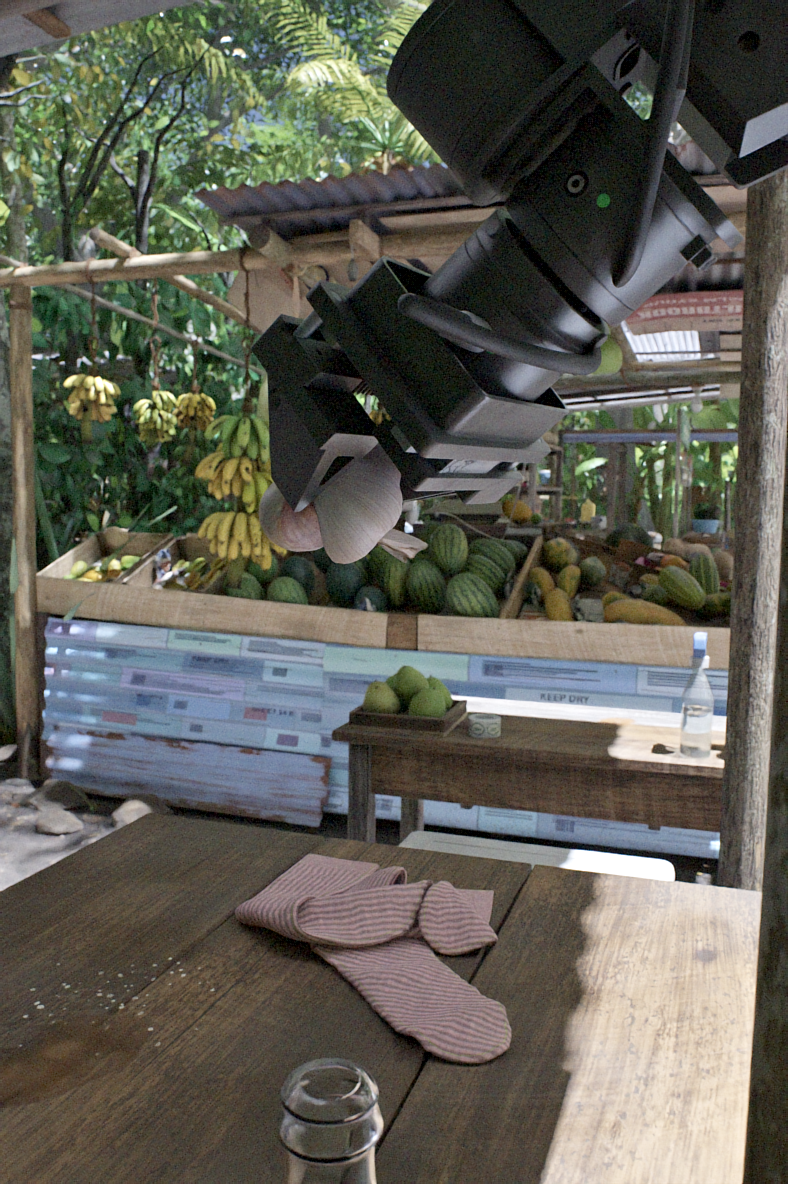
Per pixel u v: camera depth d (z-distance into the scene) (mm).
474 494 380
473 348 315
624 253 294
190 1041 548
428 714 1929
